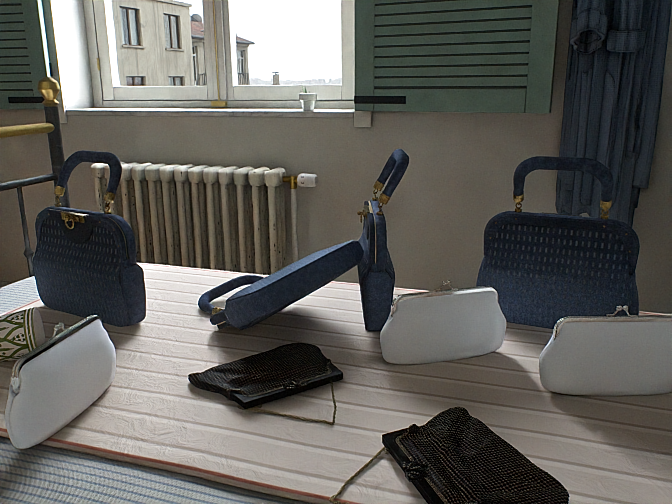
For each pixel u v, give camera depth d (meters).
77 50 2.540
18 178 2.670
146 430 0.785
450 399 0.855
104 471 0.709
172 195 2.329
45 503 0.657
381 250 1.038
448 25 1.866
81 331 0.832
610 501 0.645
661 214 1.909
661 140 1.858
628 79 1.743
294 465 0.710
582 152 1.836
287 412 0.826
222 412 0.828
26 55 2.416
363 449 0.741
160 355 1.002
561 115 1.928
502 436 0.766
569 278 1.042
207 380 0.888
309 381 0.879
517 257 1.082
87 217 1.101
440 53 1.895
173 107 2.538
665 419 0.800
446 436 0.732
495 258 1.100
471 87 1.880
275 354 0.973
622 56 1.730
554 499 0.629
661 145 1.862
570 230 1.044
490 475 0.669
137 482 0.689
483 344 0.972
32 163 2.626
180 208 2.284
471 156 2.046
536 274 1.065
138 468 0.714
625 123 1.768
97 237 1.103
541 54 1.765
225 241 2.259
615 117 1.787
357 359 0.981
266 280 1.032
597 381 0.844
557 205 1.928
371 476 0.689
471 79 1.872
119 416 0.819
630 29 1.641
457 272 2.160
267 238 2.293
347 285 1.329
